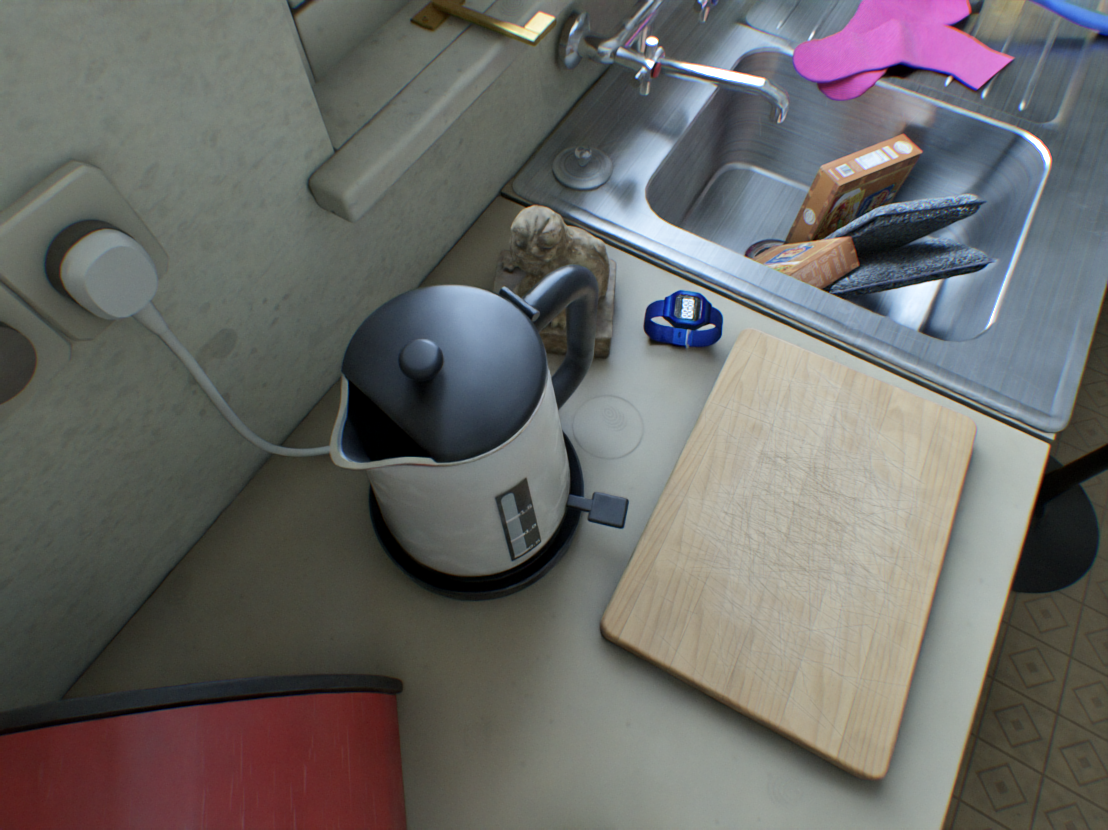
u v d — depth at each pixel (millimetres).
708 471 546
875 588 500
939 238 812
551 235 507
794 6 874
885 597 497
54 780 311
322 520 552
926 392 603
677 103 782
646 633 487
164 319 414
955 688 488
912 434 559
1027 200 729
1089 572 1400
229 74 372
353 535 546
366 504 558
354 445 369
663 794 458
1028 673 1309
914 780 461
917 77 809
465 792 460
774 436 560
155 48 330
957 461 548
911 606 494
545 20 522
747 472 545
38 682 468
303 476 571
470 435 343
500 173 712
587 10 709
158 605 521
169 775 327
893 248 824
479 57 518
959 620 510
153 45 328
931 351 618
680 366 618
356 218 471
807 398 576
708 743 472
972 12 852
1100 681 1301
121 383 408
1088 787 1218
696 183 902
